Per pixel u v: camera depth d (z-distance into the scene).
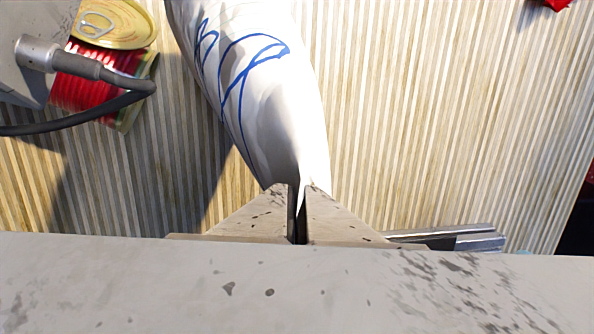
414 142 0.454
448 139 0.461
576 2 0.415
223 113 0.164
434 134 0.454
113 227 0.428
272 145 0.119
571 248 1.228
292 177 0.108
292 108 0.118
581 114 0.483
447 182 0.490
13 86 0.120
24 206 0.397
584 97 0.473
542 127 0.480
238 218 0.082
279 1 0.198
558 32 0.427
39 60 0.118
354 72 0.402
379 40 0.392
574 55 0.443
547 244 0.580
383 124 0.436
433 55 0.410
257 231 0.077
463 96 0.439
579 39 0.435
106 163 0.394
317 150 0.110
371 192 0.474
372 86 0.413
